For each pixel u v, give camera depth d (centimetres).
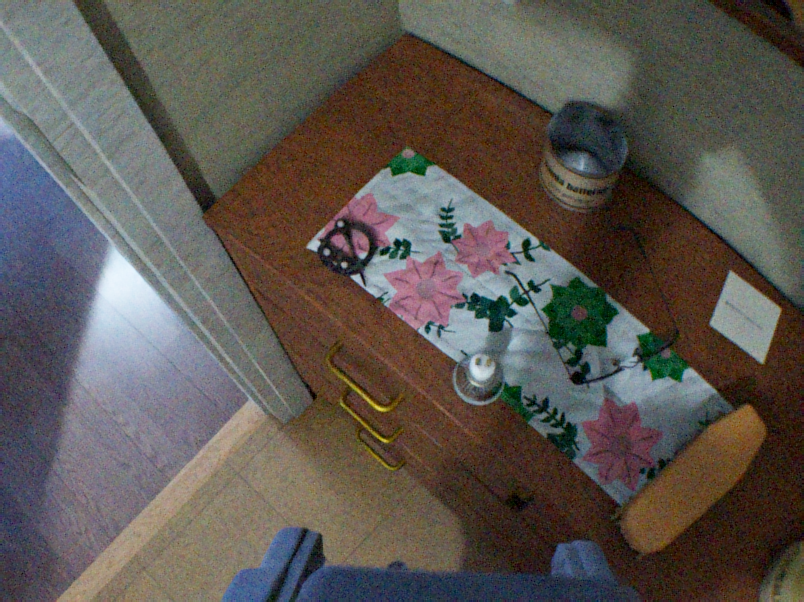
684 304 56.5
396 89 71.3
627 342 57.2
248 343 104.6
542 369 58.8
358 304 65.1
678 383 54.8
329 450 143.5
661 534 47.6
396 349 63.0
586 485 55.0
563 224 62.0
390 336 63.5
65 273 173.6
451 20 66.9
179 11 51.5
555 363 58.6
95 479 155.0
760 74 37.7
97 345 164.8
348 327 64.7
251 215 70.9
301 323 81.9
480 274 62.7
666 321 56.7
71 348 166.5
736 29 36.2
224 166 72.2
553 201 62.9
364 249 66.5
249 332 102.3
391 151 69.1
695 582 49.6
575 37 53.9
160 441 153.6
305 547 15.0
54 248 177.1
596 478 54.8
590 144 61.7
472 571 129.1
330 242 67.1
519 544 84.8
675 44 43.7
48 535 154.2
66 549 152.0
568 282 60.3
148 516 148.8
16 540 155.9
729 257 56.2
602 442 55.5
